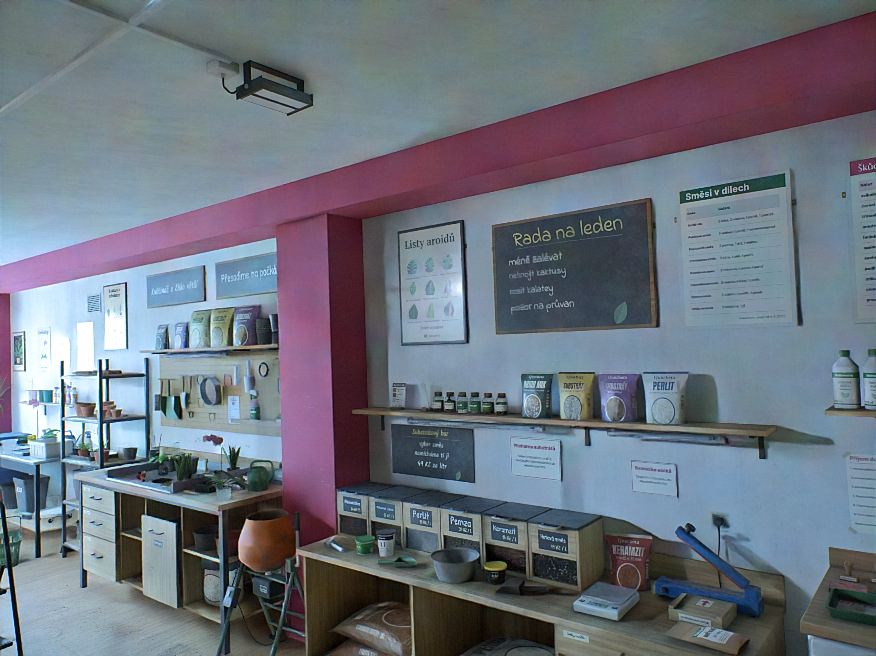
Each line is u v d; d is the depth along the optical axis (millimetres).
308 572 3593
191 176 3836
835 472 2509
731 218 2731
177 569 4245
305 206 3946
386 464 3995
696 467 2833
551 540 2905
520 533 3007
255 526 3699
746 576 2680
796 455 2592
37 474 5964
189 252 5229
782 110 2396
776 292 2623
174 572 4251
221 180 3946
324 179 3838
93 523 4910
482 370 3546
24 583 5273
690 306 2834
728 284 2737
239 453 4733
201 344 5031
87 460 5723
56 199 4284
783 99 2311
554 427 3269
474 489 3577
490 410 3380
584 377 3056
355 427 4001
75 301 6790
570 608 2643
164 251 5137
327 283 3893
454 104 2833
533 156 2948
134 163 3542
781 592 2599
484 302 3540
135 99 2662
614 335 3071
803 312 2578
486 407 3382
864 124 2455
